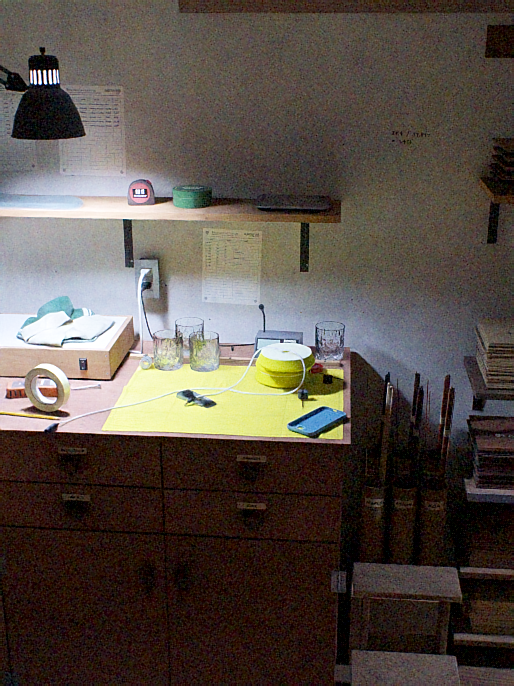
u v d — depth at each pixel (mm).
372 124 2453
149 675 2349
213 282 2644
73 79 2488
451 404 2496
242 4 2366
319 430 2110
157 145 2527
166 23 2415
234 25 2400
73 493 2186
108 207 2430
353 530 2882
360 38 2382
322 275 2609
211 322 2690
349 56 2399
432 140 2452
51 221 2631
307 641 2267
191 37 2421
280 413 2209
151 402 2273
